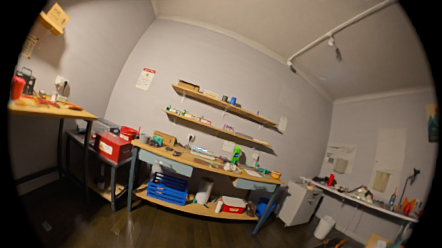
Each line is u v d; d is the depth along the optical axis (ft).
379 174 2.390
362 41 1.838
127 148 2.826
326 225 3.081
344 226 3.108
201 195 3.963
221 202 3.769
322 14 2.153
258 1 2.902
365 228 1.764
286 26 3.611
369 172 3.152
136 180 4.079
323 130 6.742
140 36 4.199
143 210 3.070
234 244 2.897
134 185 4.178
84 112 1.715
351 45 2.439
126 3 2.018
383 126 2.784
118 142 2.482
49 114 0.547
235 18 4.143
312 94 6.483
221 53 5.192
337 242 1.585
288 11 2.839
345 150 5.252
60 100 1.177
